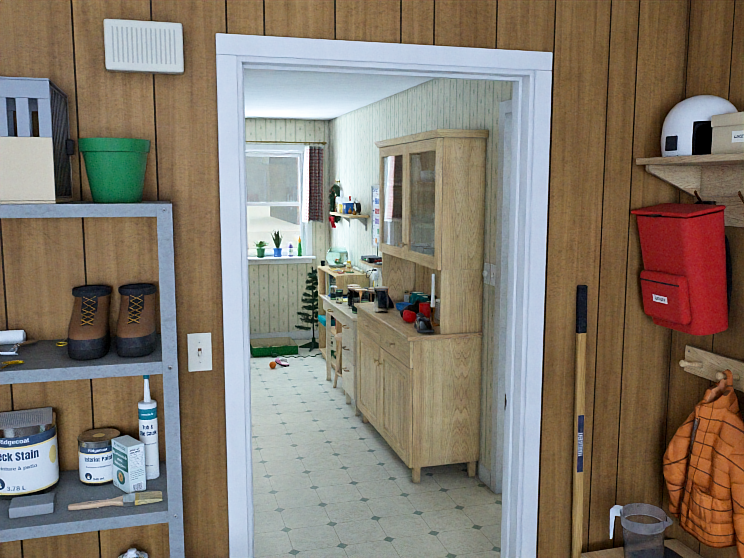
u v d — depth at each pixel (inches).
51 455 75.33
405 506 150.78
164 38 76.14
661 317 90.86
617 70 93.24
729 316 89.47
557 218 93.62
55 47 75.20
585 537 101.19
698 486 87.72
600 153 94.11
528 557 98.58
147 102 78.32
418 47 85.31
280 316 310.47
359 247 263.78
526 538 98.11
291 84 196.68
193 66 79.13
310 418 207.44
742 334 87.53
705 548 95.00
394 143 182.24
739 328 87.96
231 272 82.72
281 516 146.15
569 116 92.23
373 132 240.66
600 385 98.66
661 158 86.52
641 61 94.02
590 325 97.02
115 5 76.24
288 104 245.74
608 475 100.91
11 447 72.49
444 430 162.03
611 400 99.46
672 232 86.64
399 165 198.30
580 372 96.28
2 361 69.01
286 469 170.27
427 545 134.49
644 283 92.64
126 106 77.79
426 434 160.95
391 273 201.67
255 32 80.44
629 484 102.08
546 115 90.91
